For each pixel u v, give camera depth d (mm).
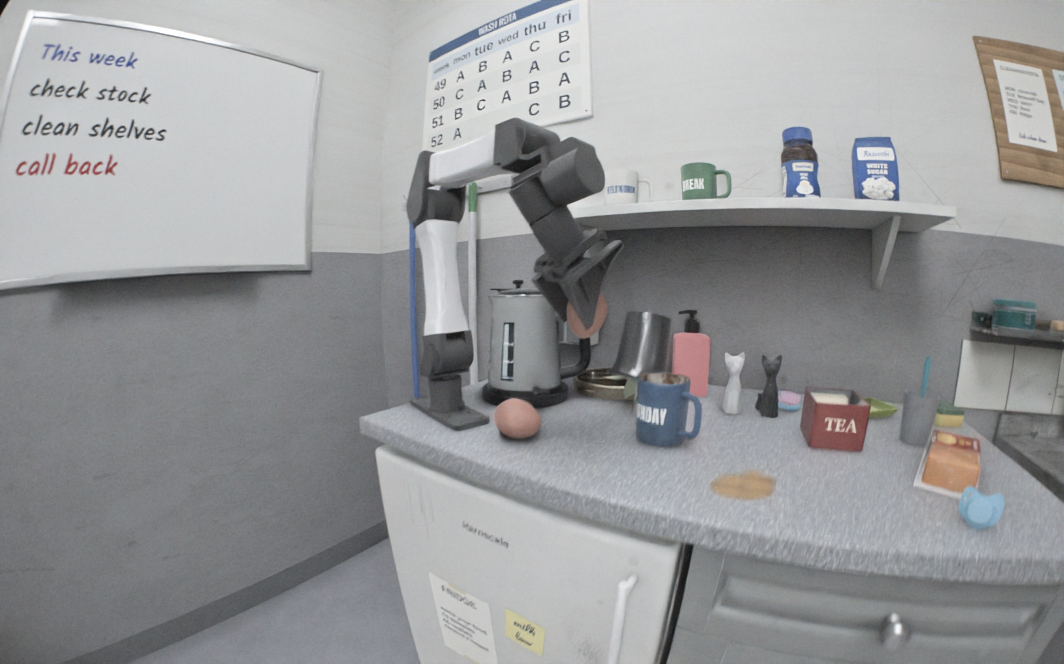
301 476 1255
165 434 827
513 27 1035
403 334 1487
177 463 856
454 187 635
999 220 458
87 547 557
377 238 1495
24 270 426
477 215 1211
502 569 519
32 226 429
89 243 588
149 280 769
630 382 704
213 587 905
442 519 576
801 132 593
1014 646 153
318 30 1067
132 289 725
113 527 644
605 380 853
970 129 457
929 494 305
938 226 551
